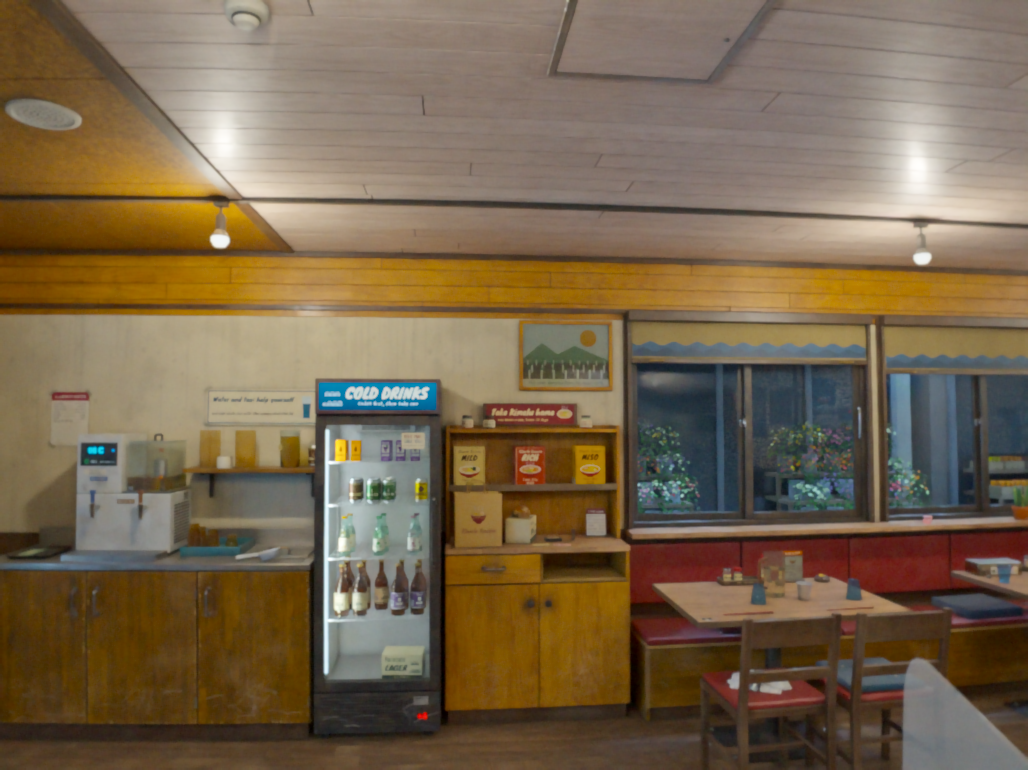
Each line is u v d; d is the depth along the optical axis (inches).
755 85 77.03
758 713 105.38
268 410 153.22
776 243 148.21
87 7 60.59
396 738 131.99
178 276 153.32
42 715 125.11
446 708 137.20
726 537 160.67
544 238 145.15
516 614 139.54
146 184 109.20
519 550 140.24
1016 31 63.95
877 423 166.68
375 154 98.18
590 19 64.04
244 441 152.73
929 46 67.51
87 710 126.36
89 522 135.95
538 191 114.80
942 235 139.64
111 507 136.53
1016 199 115.19
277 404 153.48
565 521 157.50
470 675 138.01
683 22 64.34
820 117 85.06
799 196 116.27
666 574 157.45
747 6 61.49
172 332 152.56
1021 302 172.28
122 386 150.89
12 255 150.11
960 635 146.83
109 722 126.23
